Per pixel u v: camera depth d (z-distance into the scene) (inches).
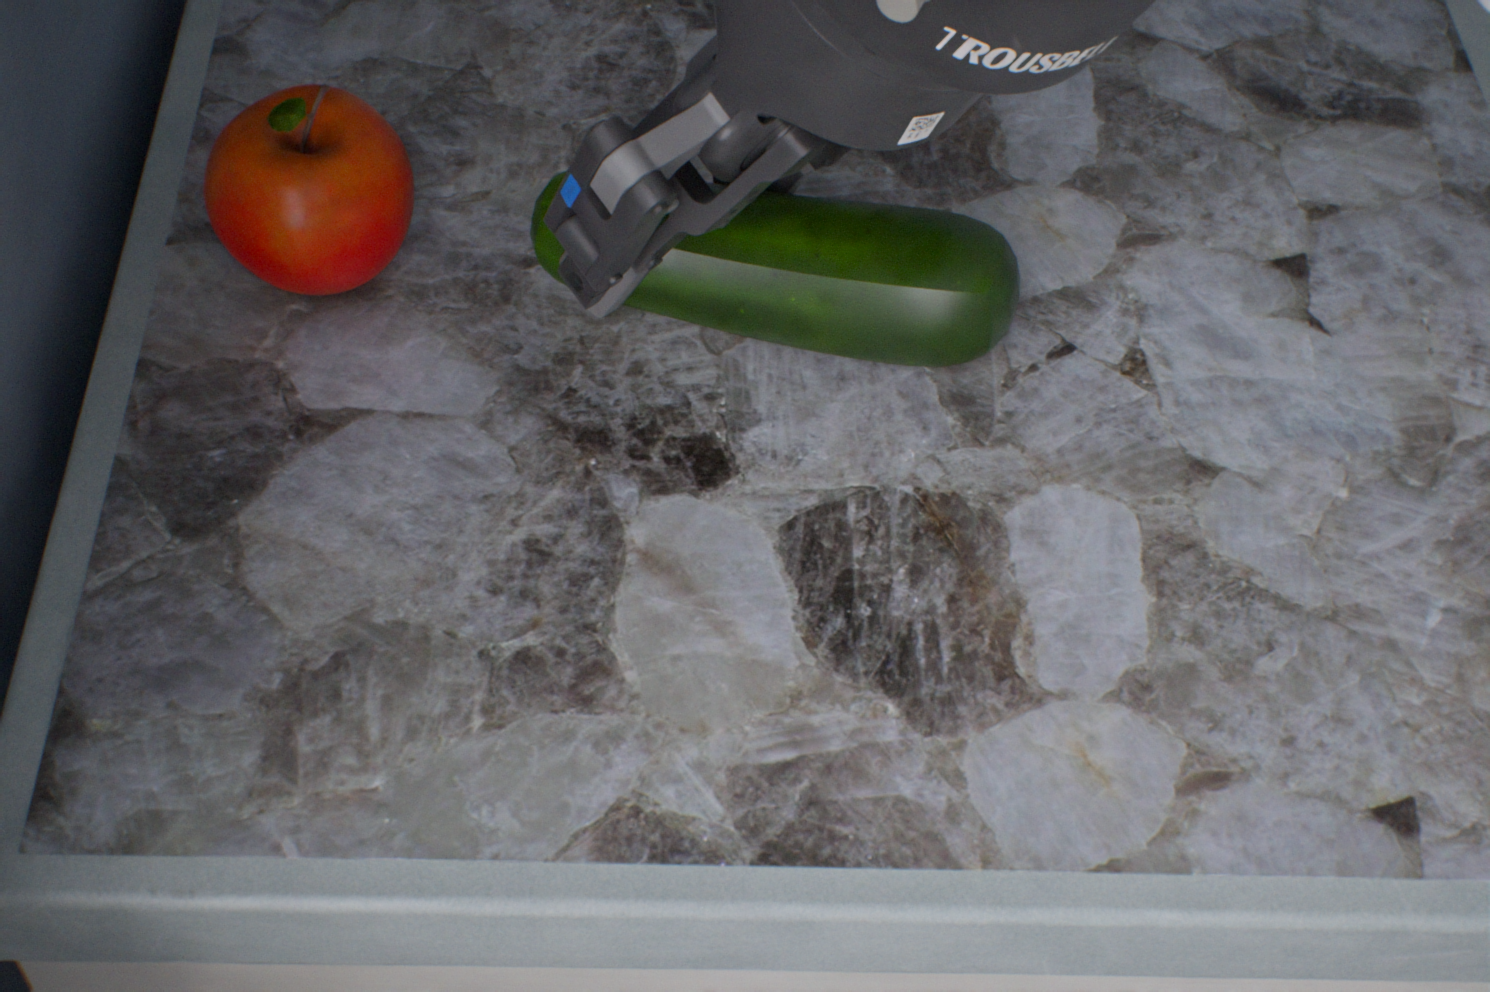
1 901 17.84
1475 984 20.58
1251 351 23.64
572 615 20.29
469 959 19.00
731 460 21.83
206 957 18.82
